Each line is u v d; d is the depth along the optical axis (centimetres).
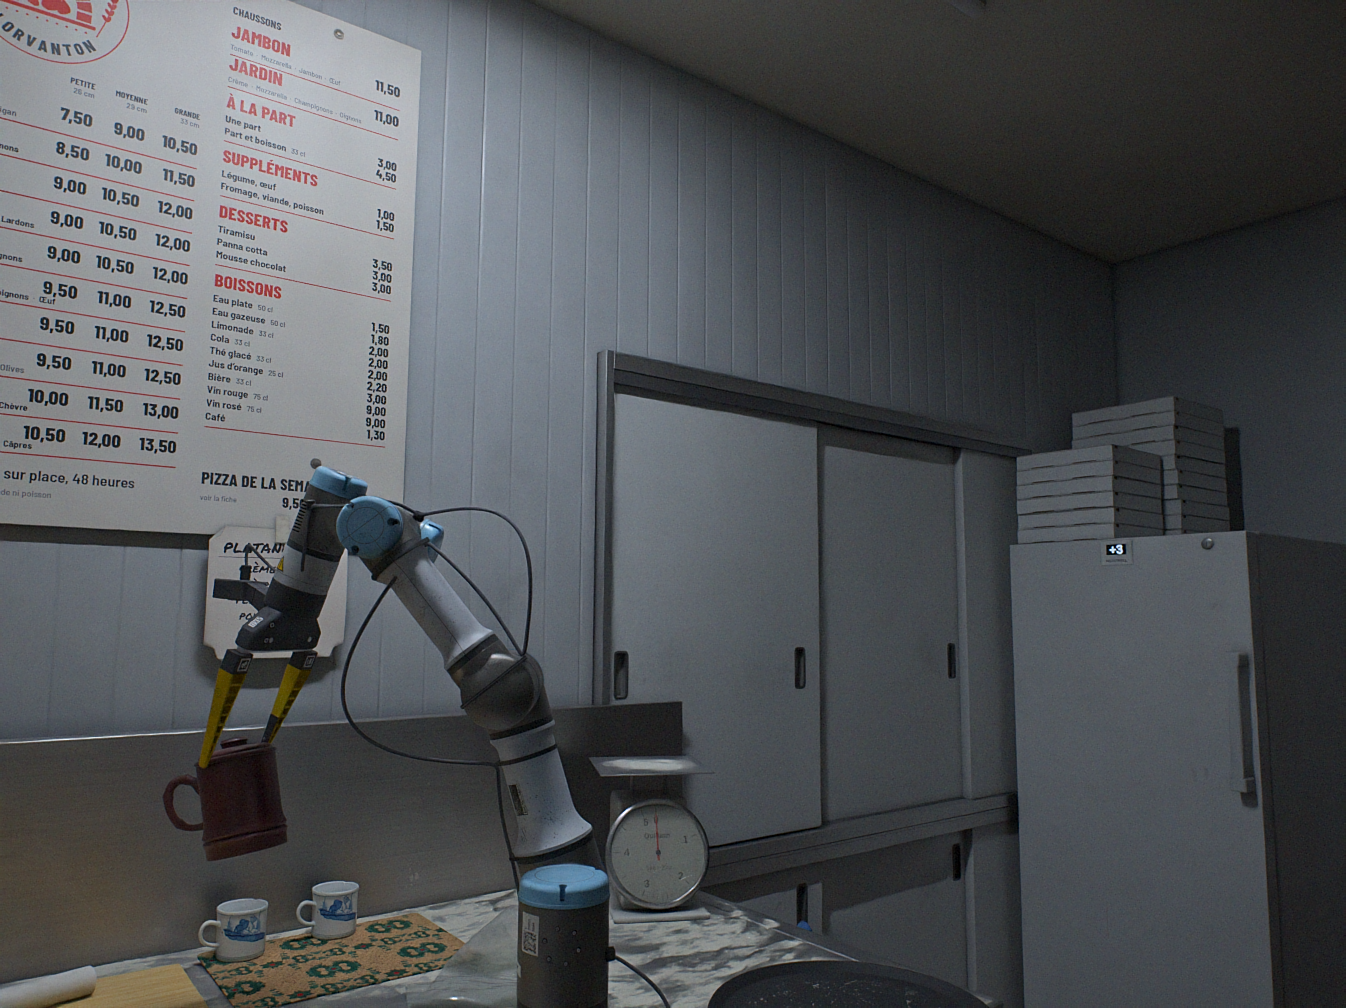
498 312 173.7
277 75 151.5
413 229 163.6
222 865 133.5
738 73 207.7
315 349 151.4
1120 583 232.7
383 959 126.2
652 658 186.2
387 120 162.4
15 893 118.7
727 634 198.6
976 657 250.2
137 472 134.4
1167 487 256.1
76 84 133.9
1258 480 277.2
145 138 138.8
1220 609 213.9
